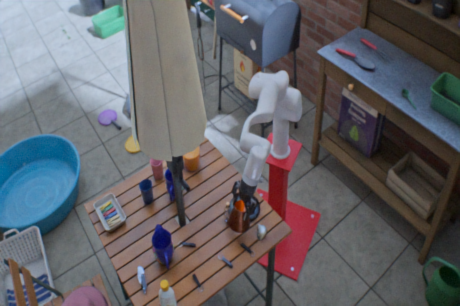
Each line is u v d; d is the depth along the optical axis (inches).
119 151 140.95
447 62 94.63
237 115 148.73
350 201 116.81
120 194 87.02
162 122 61.78
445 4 85.25
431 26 95.61
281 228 77.22
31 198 128.23
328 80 138.68
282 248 107.86
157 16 54.80
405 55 104.23
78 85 171.51
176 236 78.23
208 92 159.74
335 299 96.20
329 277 100.68
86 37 200.29
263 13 114.28
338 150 119.23
